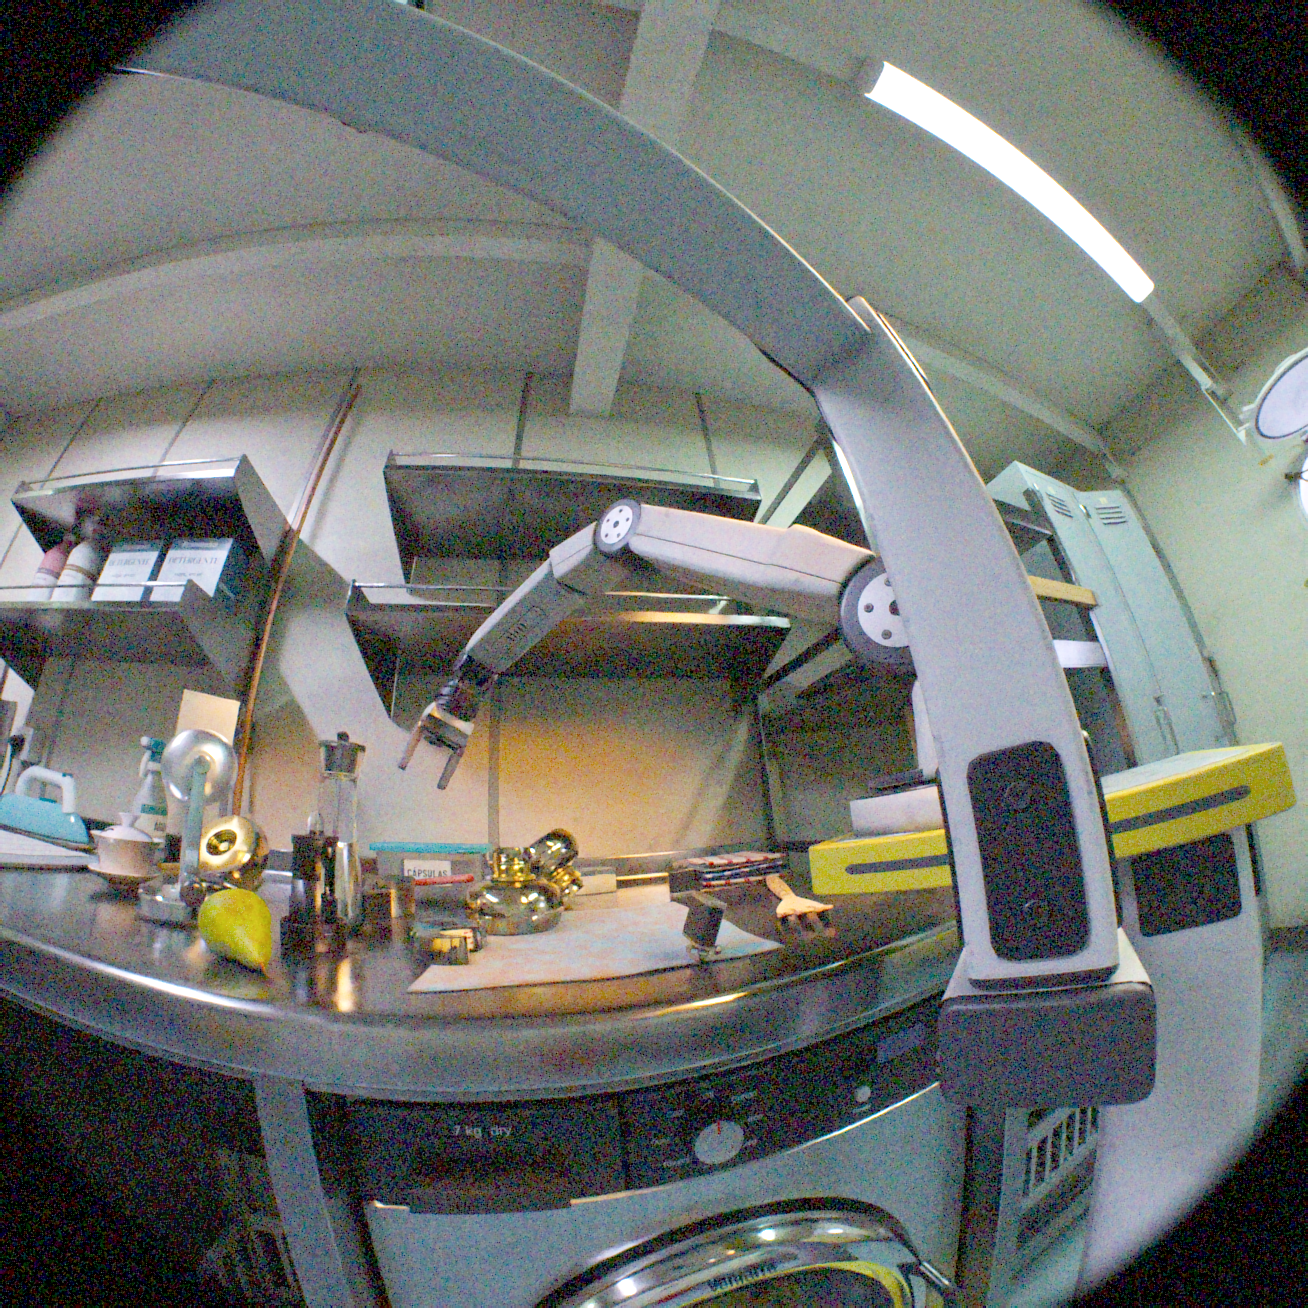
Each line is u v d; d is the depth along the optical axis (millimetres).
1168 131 383
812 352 125
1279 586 810
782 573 340
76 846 443
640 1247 199
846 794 1029
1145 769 188
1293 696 752
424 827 795
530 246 877
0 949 107
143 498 638
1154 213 616
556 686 975
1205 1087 73
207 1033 155
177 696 735
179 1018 152
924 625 96
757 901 548
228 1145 386
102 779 606
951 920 306
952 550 94
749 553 370
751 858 707
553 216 903
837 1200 237
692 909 353
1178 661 843
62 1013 114
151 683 723
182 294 783
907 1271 165
